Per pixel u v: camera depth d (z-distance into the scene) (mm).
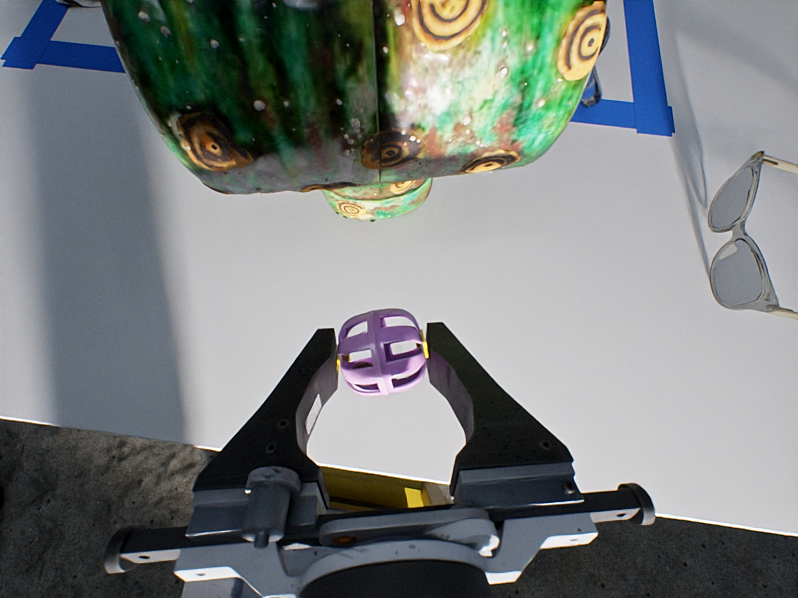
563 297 278
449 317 273
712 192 309
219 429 247
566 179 313
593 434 247
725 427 249
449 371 157
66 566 851
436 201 305
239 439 126
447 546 90
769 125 332
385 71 138
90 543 865
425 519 95
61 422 249
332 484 773
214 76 134
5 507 888
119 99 339
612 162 318
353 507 505
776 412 252
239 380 258
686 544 868
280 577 100
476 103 151
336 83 140
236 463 119
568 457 120
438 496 655
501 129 164
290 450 123
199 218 299
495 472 117
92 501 894
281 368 261
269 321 272
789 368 262
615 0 384
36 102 338
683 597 835
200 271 284
